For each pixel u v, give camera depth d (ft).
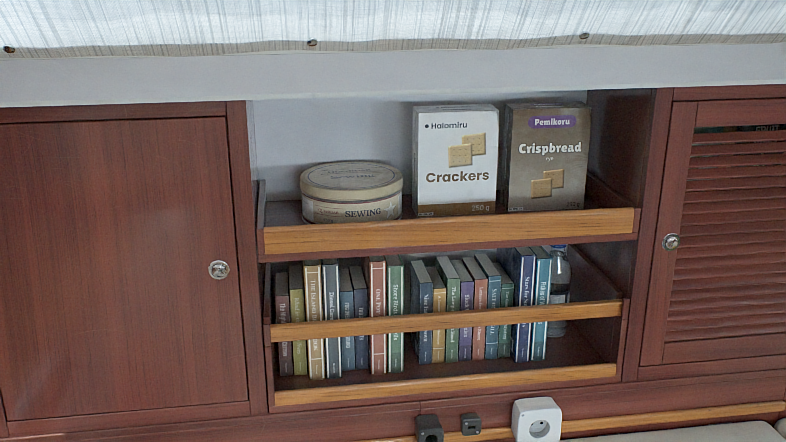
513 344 4.689
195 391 4.143
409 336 5.017
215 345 4.066
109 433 4.137
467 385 4.403
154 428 4.169
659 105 3.981
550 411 4.337
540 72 3.557
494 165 4.441
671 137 4.056
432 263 5.116
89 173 3.647
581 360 4.719
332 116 4.663
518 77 3.563
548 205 4.583
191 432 4.214
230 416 4.232
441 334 4.630
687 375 4.625
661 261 4.315
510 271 4.669
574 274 5.114
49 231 3.715
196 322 4.003
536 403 4.394
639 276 4.327
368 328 4.214
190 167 3.712
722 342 4.582
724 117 4.065
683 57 3.604
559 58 3.506
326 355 4.463
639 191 4.202
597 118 4.711
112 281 3.853
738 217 4.309
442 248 4.074
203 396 4.162
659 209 4.201
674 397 4.652
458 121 4.313
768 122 4.116
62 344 3.929
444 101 4.739
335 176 4.405
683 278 4.374
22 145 3.554
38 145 3.565
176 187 3.736
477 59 3.445
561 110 4.384
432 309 4.587
